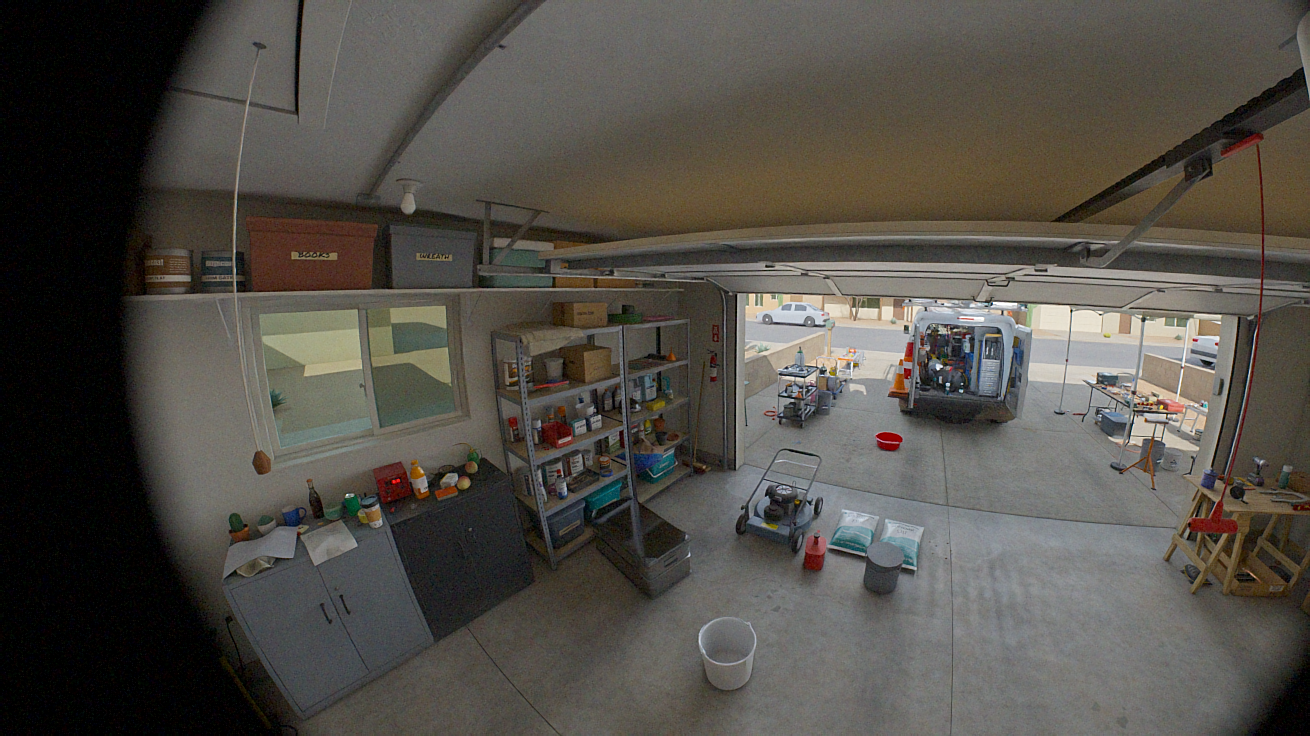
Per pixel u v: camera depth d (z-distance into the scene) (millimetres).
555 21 439
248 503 810
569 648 1487
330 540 948
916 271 1856
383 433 1508
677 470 3643
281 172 698
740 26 496
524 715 1047
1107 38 374
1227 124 278
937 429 5046
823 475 3795
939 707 1189
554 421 2429
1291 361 1439
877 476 3731
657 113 805
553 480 2409
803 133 930
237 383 829
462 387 1985
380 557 1121
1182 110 473
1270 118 211
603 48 529
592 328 2505
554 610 1734
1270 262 570
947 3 399
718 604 1972
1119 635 1299
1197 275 878
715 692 1347
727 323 3795
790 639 1705
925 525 2778
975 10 401
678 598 1998
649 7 439
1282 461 1455
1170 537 1938
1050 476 3331
